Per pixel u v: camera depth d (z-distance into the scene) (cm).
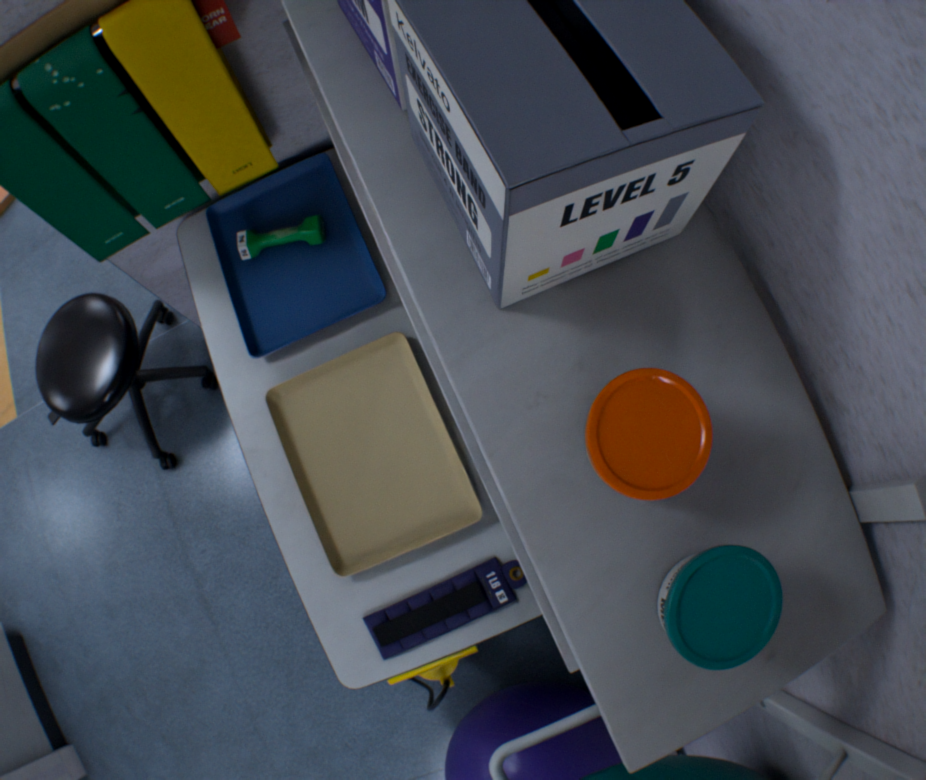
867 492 35.9
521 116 26.0
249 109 96.7
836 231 31.5
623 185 29.8
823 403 40.1
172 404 190.9
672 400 35.2
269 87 99.8
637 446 34.7
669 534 38.1
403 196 43.4
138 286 200.0
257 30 85.3
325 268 117.0
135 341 152.9
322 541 104.5
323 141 122.7
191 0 65.8
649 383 35.4
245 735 168.2
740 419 39.5
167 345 195.1
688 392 35.1
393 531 106.8
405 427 110.4
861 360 33.9
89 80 66.1
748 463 38.9
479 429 39.9
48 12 58.8
